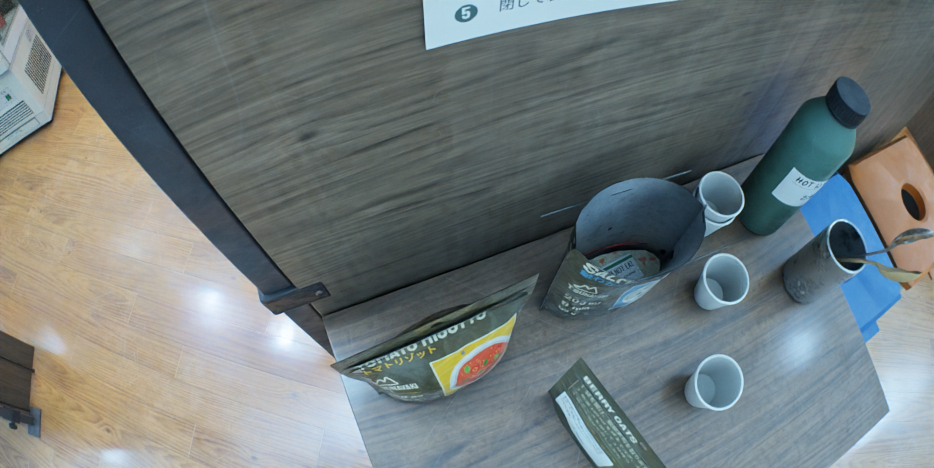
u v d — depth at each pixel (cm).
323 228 39.3
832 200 82.1
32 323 131.1
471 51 28.6
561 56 31.9
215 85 23.1
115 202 150.4
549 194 49.4
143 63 19.7
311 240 40.2
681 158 54.0
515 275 56.0
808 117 42.4
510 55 30.1
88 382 124.7
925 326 131.2
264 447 120.9
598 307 49.6
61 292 136.4
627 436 36.1
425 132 33.8
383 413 50.0
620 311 54.3
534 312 54.4
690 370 51.5
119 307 135.2
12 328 129.7
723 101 45.6
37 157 159.9
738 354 52.1
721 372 48.9
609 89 37.2
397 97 29.8
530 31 28.8
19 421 107.0
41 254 142.0
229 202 31.7
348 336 53.2
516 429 49.4
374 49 25.7
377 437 48.9
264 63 23.4
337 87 27.1
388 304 54.7
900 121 86.1
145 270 140.5
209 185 30.3
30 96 147.8
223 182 29.8
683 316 54.0
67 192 152.5
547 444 48.7
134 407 122.8
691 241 45.1
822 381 50.2
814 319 53.4
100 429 118.9
